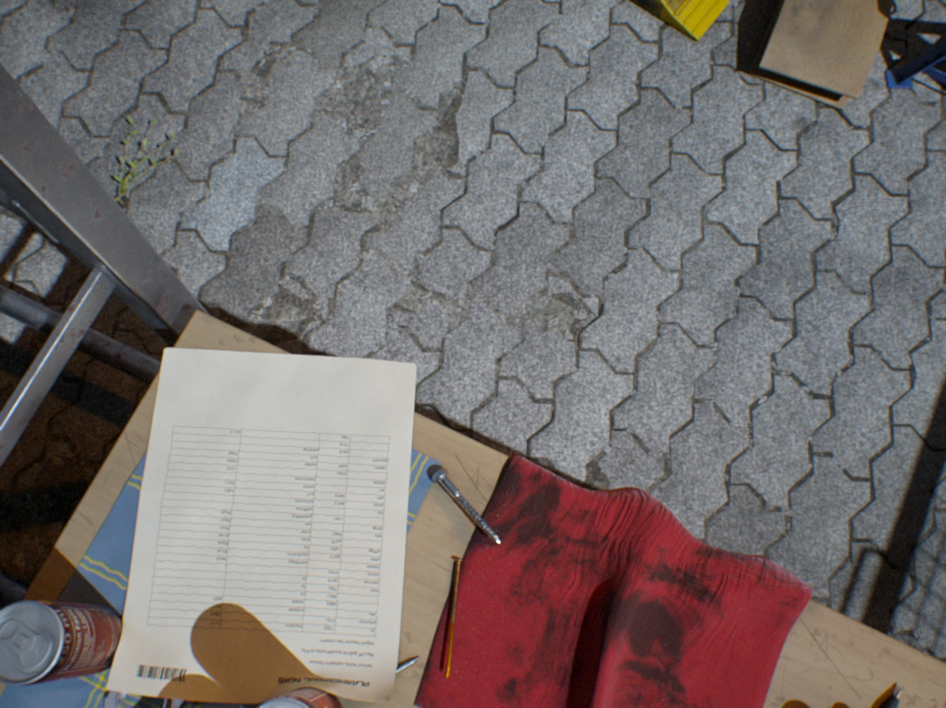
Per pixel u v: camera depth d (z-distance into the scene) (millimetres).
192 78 1819
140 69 1825
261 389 756
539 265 1707
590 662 678
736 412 1628
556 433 1615
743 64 1834
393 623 705
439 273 1702
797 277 1703
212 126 1789
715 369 1651
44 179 565
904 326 1676
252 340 771
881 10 1766
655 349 1661
